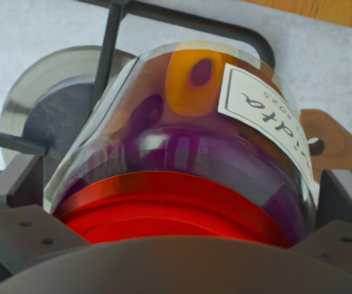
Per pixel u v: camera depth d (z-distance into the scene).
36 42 0.488
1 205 0.150
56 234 0.124
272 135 0.209
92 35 0.484
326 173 0.190
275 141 0.207
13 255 0.118
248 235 0.168
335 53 0.474
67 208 0.177
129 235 0.173
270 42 0.475
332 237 0.128
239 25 0.473
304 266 0.069
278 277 0.065
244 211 0.172
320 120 0.330
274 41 0.475
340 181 0.182
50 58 0.489
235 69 0.242
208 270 0.064
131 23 0.479
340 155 0.336
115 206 0.169
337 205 0.176
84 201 0.173
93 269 0.067
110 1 0.458
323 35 0.471
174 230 0.171
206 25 0.458
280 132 0.217
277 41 0.475
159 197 0.167
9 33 0.488
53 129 0.481
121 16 0.441
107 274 0.065
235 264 0.066
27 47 0.490
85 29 0.483
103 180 0.180
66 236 0.123
